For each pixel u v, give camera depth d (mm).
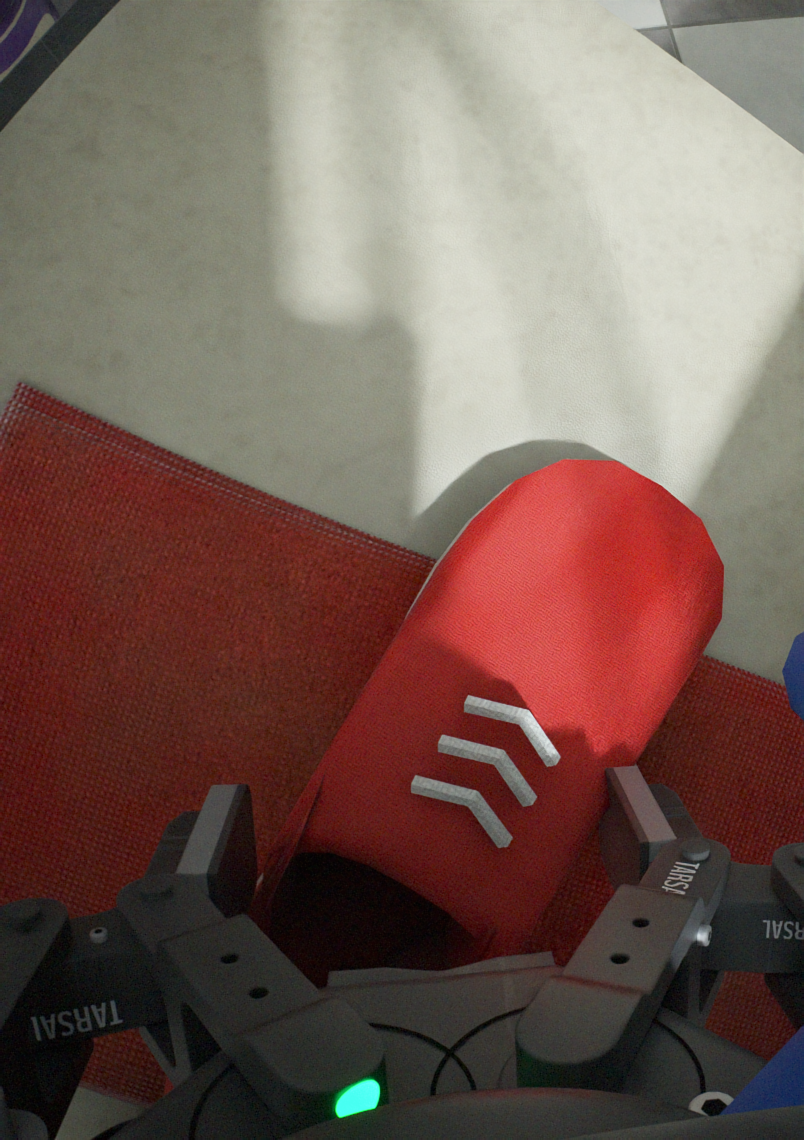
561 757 191
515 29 250
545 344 244
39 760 195
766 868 166
